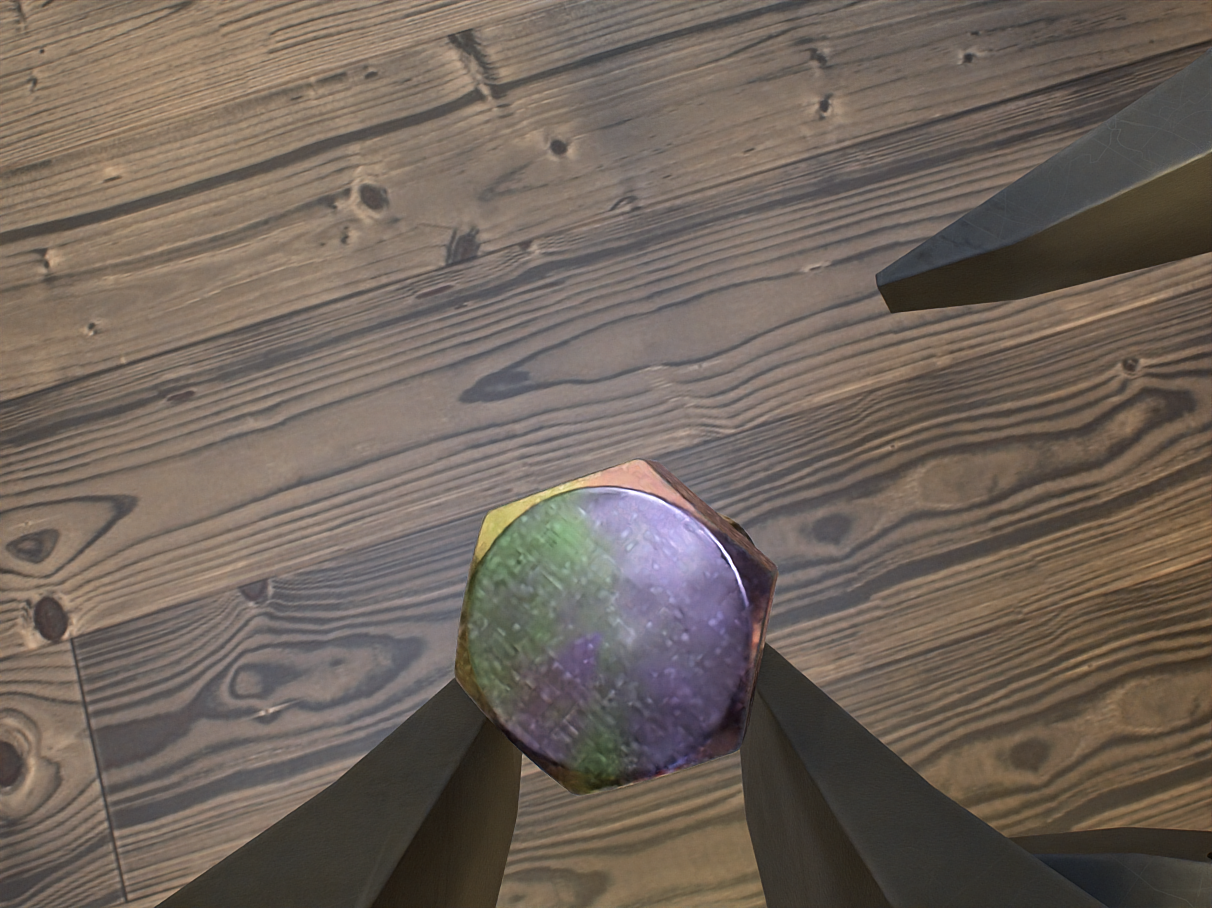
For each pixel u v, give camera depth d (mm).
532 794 245
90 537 260
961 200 271
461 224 274
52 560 259
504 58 283
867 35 281
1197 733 244
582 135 278
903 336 265
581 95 280
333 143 279
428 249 272
